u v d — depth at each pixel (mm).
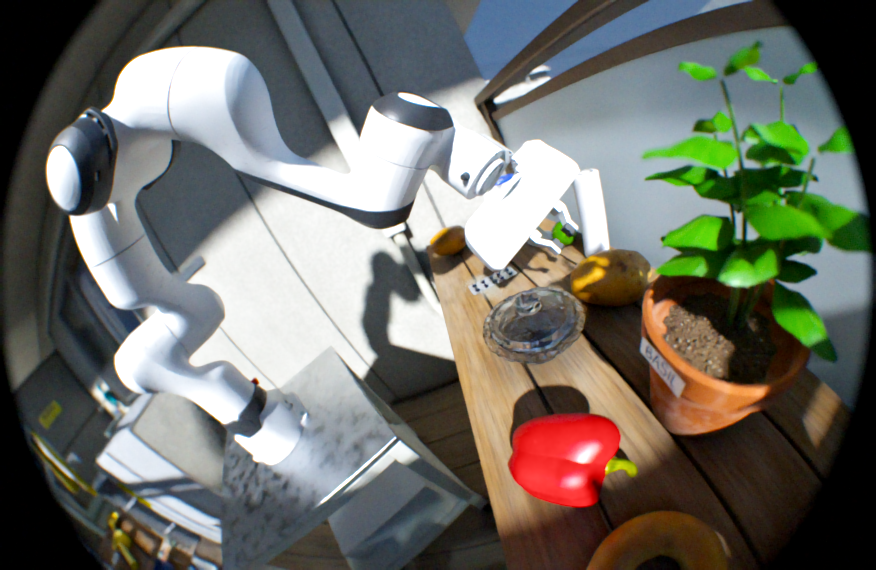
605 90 262
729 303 105
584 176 317
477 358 333
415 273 890
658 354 114
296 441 417
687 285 150
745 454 77
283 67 558
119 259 174
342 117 627
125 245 181
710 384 77
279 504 292
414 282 960
